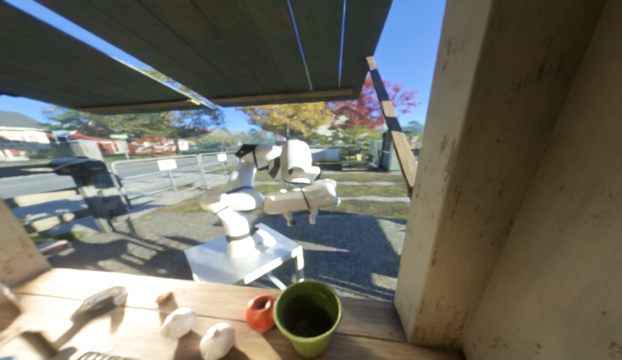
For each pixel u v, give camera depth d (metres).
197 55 0.762
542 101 0.173
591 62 0.153
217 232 2.159
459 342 0.304
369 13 0.564
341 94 1.132
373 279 1.354
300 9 0.549
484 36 0.163
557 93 0.169
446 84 0.216
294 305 0.352
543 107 0.174
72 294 0.449
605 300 0.145
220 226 2.317
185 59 0.789
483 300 0.262
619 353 0.138
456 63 0.199
